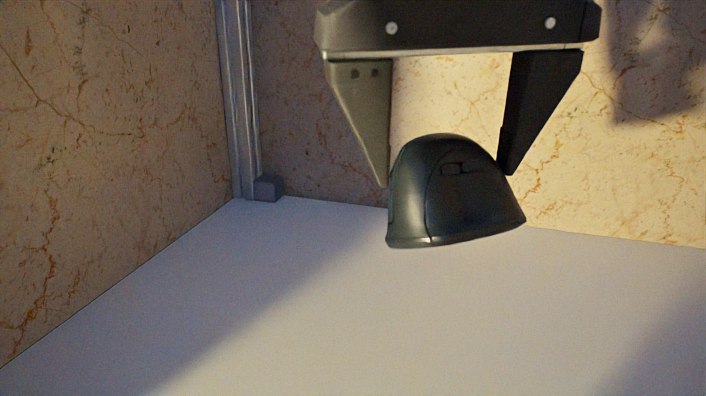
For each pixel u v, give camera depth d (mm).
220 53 756
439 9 252
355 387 446
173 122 672
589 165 693
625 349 495
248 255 667
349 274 623
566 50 290
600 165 689
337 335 513
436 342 504
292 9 738
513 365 473
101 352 488
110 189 576
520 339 508
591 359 481
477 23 260
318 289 592
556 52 285
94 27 527
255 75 796
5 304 465
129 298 574
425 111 734
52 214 504
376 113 278
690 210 675
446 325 529
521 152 313
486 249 685
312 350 492
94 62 532
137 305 561
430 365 473
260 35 768
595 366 472
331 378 457
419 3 249
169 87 655
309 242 702
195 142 726
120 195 593
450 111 723
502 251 680
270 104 807
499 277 618
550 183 719
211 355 485
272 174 855
